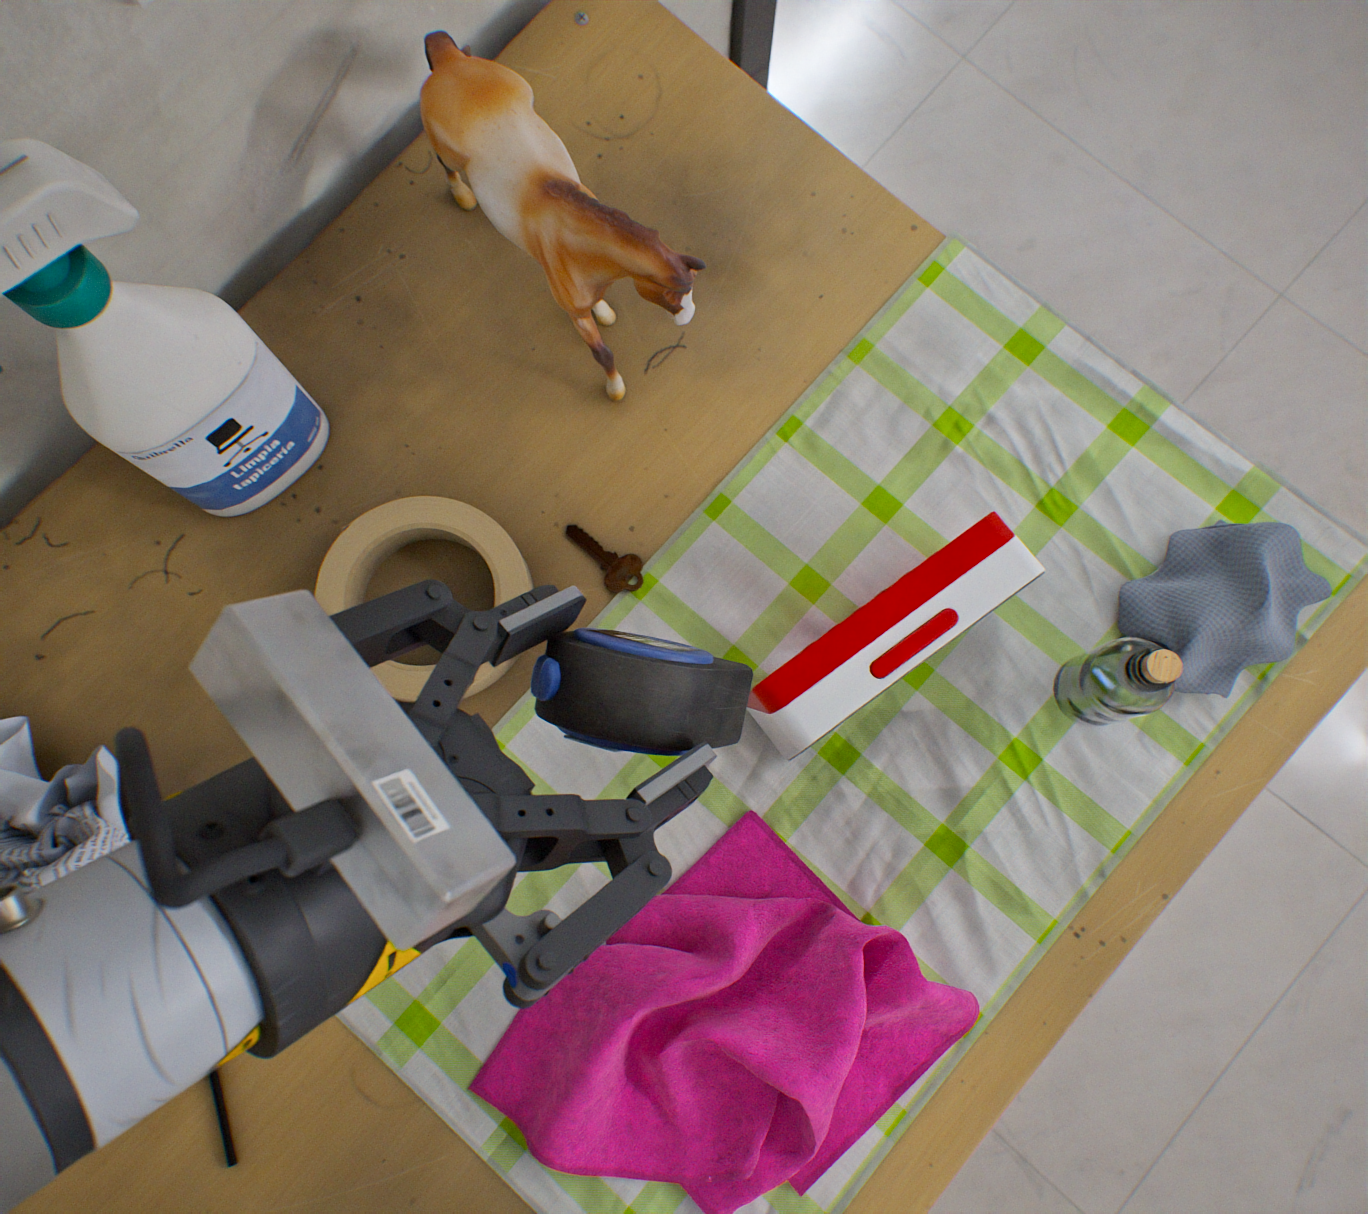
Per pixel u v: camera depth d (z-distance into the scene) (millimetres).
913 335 671
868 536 650
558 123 694
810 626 641
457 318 673
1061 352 670
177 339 505
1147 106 1581
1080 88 1586
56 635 638
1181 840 622
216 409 543
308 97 633
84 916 283
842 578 646
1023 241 1548
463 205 680
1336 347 1523
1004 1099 599
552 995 597
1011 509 653
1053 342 671
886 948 585
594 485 655
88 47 514
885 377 667
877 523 651
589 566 647
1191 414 664
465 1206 588
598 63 701
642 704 402
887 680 549
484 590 644
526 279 677
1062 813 623
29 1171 269
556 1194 589
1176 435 661
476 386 665
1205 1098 1360
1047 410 664
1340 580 647
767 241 682
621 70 701
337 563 621
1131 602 631
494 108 556
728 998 599
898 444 660
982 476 657
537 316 673
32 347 604
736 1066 585
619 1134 589
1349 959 1389
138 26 525
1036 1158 1347
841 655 551
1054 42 1597
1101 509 653
